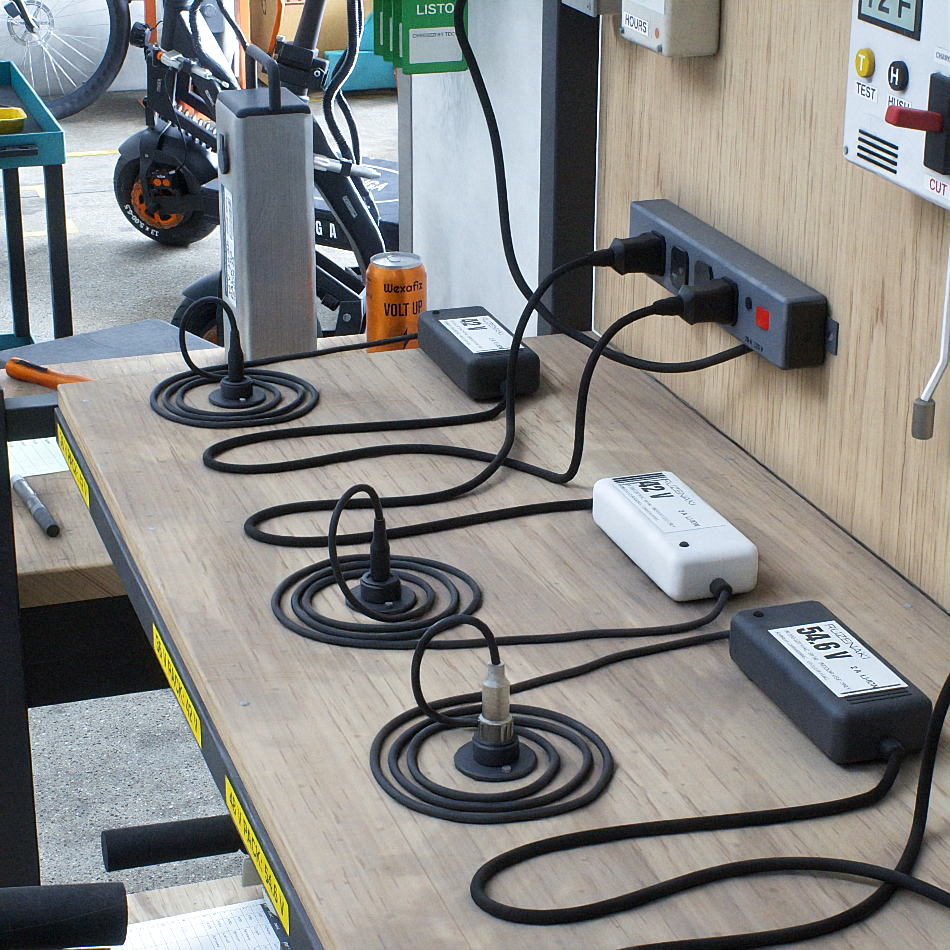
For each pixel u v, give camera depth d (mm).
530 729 1328
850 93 1424
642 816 1235
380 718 1340
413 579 1519
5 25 8031
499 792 1258
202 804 3426
